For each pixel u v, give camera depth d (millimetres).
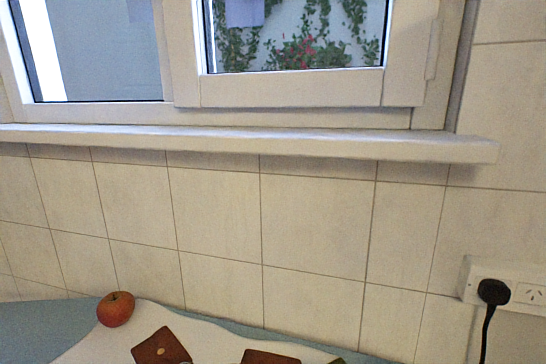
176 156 531
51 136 518
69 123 649
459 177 397
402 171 417
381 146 350
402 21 382
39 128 551
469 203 403
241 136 405
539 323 422
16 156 669
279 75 453
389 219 444
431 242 435
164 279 639
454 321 461
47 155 636
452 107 400
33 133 530
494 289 379
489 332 449
